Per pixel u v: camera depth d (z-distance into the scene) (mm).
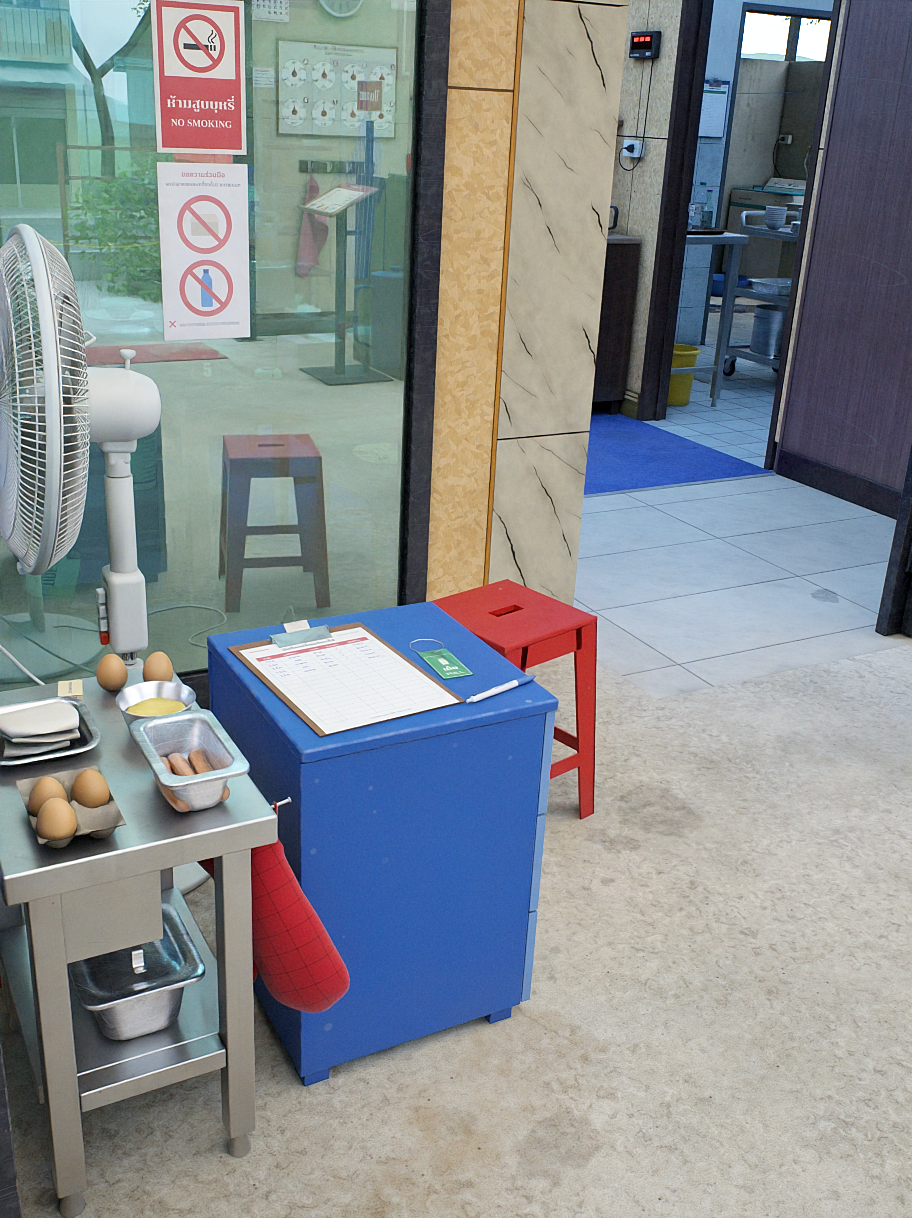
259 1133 1723
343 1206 1615
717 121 7468
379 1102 1787
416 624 1979
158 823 1438
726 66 7379
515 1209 1623
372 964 1770
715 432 5778
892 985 2084
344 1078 1828
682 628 3516
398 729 1641
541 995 2020
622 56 2826
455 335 2890
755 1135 1760
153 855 1404
